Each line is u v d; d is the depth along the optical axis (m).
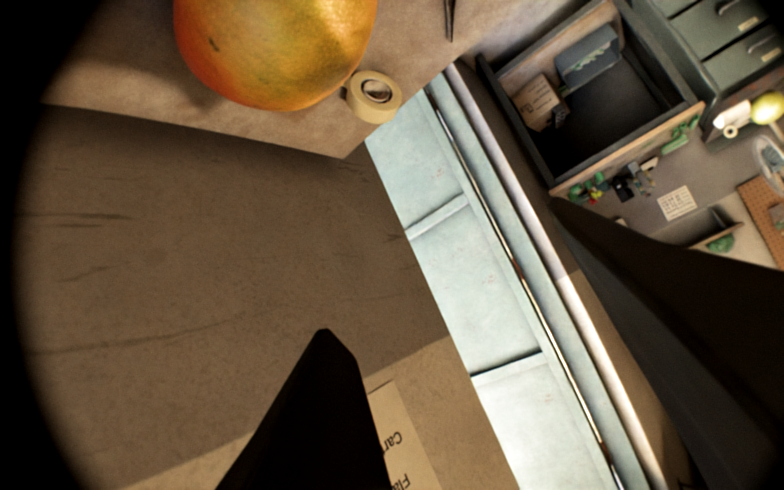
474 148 1.479
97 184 0.266
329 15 0.179
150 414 0.230
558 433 1.344
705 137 1.653
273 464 0.054
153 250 0.283
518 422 1.422
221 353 0.290
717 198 1.740
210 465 0.244
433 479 0.400
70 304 0.218
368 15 0.201
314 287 0.400
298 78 0.200
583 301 1.358
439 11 0.338
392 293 0.501
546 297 1.360
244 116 0.359
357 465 0.070
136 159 0.302
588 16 1.501
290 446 0.059
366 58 0.358
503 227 1.433
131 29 0.222
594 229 0.051
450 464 0.433
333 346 0.082
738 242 1.699
